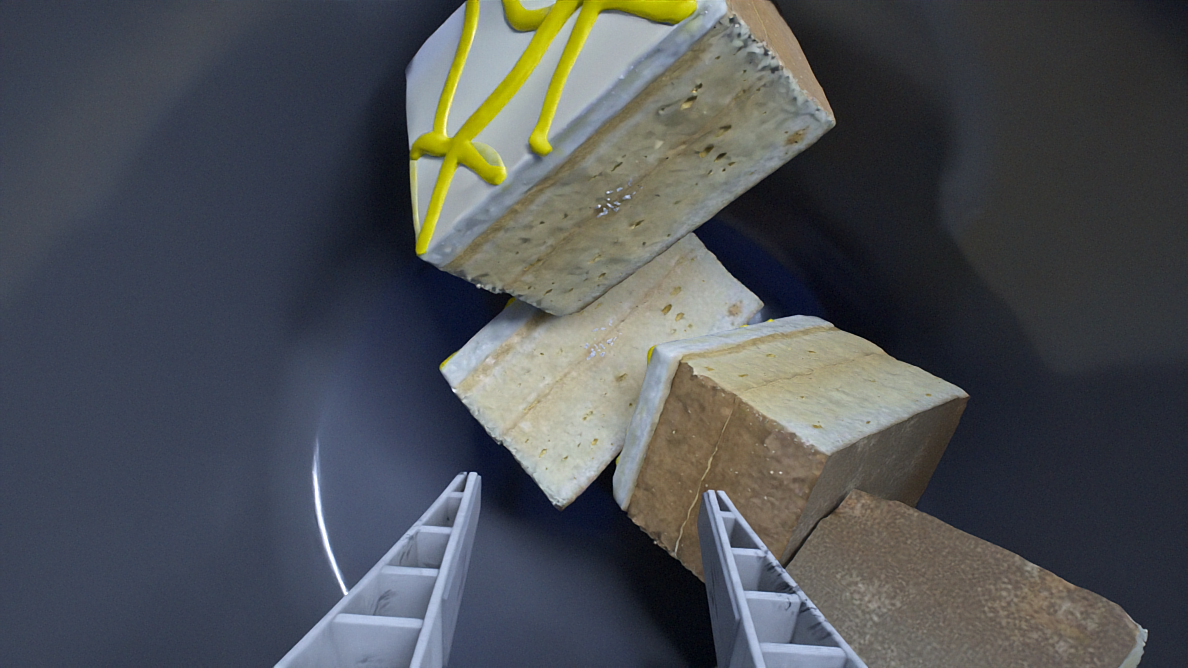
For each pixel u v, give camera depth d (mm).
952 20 179
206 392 217
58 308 162
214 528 219
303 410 265
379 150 234
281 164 207
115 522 182
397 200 262
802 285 288
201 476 216
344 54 194
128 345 184
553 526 270
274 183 210
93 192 161
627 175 164
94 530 175
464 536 146
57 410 166
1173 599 171
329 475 268
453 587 136
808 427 170
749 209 285
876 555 165
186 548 206
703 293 227
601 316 221
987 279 221
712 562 153
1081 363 199
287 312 247
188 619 199
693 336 224
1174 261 169
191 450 212
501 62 166
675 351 193
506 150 157
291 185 216
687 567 194
